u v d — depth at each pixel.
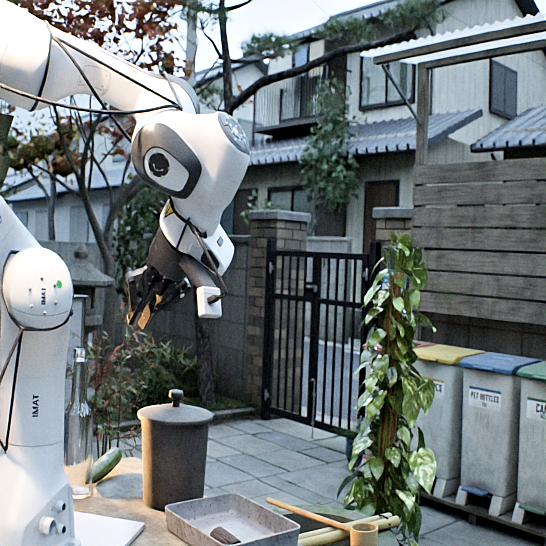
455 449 3.797
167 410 1.337
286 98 17.429
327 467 4.525
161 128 1.001
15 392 1.028
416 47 4.010
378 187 14.082
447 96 15.209
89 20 5.209
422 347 4.039
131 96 1.095
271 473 4.333
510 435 3.491
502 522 3.423
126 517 1.267
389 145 13.274
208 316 1.058
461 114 13.959
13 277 0.968
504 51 4.055
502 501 3.488
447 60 4.381
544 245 3.828
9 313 0.976
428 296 4.456
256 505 1.274
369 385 2.623
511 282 3.990
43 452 1.045
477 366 3.565
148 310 1.208
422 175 4.509
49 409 1.051
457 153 13.980
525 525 3.343
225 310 6.503
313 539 1.533
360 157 14.563
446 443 3.762
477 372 3.608
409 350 2.693
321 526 1.770
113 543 1.114
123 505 1.327
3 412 1.039
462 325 4.502
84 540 1.115
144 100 1.089
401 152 12.902
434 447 3.821
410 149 12.715
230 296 6.447
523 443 3.395
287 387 5.924
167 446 1.303
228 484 4.070
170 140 1.002
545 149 11.914
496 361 3.591
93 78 1.064
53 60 0.960
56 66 0.967
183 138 1.013
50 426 1.054
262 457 4.676
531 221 3.894
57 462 1.069
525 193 3.926
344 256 5.089
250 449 4.855
